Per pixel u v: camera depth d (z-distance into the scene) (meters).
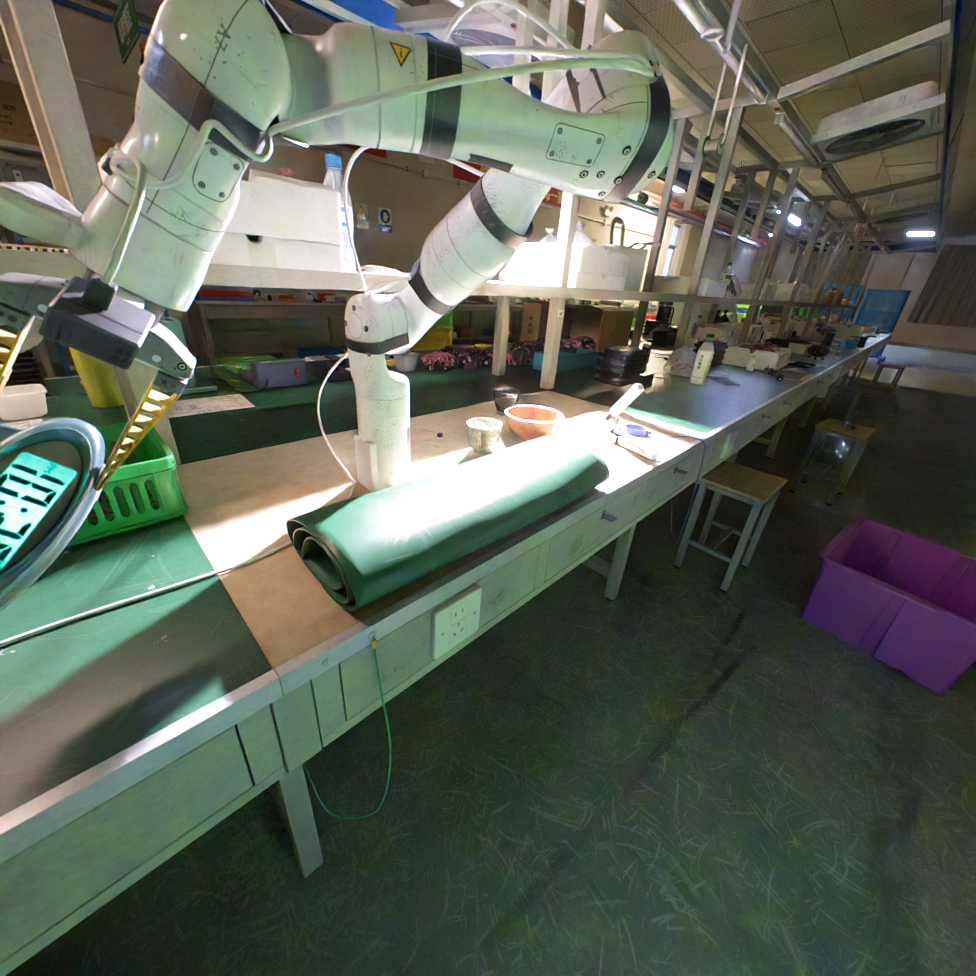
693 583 1.753
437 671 1.280
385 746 1.068
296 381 1.353
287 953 0.736
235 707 0.376
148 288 0.302
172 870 0.825
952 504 2.652
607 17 1.311
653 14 3.367
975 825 0.994
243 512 0.661
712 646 1.445
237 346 4.767
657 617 1.556
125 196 0.277
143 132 0.268
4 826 0.283
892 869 0.905
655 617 1.555
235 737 0.392
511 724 1.143
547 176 0.373
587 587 1.684
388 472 0.741
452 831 0.914
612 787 1.016
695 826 0.953
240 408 1.116
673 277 2.297
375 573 0.471
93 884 0.343
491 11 1.325
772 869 0.891
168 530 0.601
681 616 1.569
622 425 1.217
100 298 0.246
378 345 0.632
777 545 2.068
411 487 0.639
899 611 1.355
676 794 1.012
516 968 0.738
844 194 3.169
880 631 1.422
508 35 1.470
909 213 3.959
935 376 7.842
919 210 3.869
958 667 1.274
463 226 0.477
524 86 1.327
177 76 0.252
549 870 0.864
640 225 9.647
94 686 0.379
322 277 0.850
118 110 3.532
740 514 2.337
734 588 1.741
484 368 1.837
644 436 1.139
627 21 1.367
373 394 0.677
